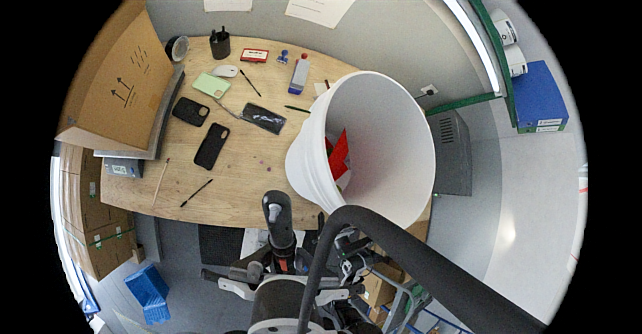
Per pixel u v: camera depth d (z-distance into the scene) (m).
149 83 0.180
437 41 0.323
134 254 0.566
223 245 1.137
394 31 0.365
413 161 0.357
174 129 0.357
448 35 0.262
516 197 0.606
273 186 0.506
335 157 0.481
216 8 0.223
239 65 0.432
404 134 0.360
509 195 0.687
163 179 0.348
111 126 0.095
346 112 0.407
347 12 0.322
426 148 0.316
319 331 0.068
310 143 0.218
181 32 0.259
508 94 0.188
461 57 0.331
